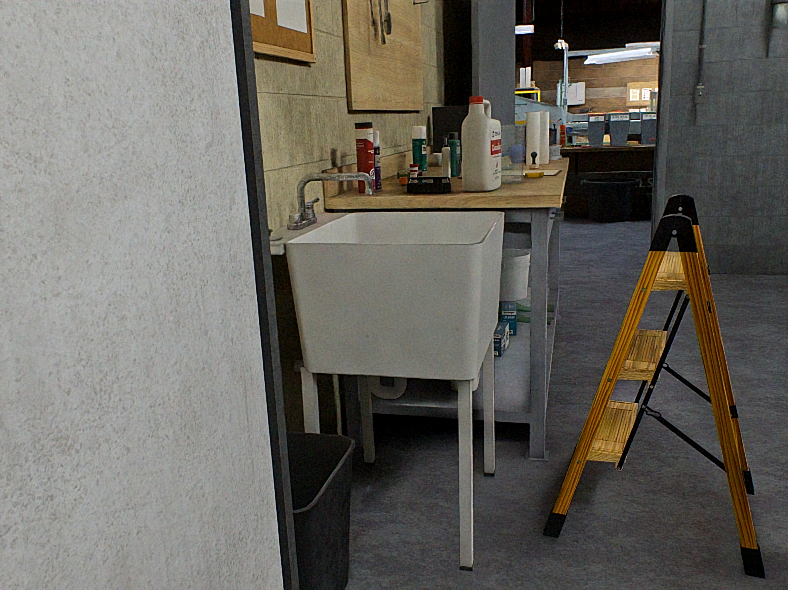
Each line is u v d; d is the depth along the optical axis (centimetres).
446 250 159.7
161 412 65.8
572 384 301.5
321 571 154.5
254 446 82.8
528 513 205.6
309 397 181.7
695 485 217.1
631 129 1090.6
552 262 391.0
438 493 218.6
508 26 460.0
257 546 84.5
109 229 58.2
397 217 217.6
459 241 214.2
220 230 74.0
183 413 69.1
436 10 403.3
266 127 186.9
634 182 721.4
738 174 468.9
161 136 64.1
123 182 59.6
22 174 49.6
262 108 184.2
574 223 735.0
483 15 400.4
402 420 272.5
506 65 460.5
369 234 220.9
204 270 71.5
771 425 255.5
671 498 210.5
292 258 169.9
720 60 454.9
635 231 671.9
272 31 185.9
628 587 172.1
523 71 1660.9
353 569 183.3
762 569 172.9
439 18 412.4
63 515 54.6
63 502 54.6
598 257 560.0
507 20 456.4
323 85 227.8
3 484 49.2
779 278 469.6
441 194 225.3
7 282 48.8
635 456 236.8
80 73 54.5
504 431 259.5
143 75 61.5
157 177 63.8
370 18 269.5
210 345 73.1
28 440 51.1
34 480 51.8
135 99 60.6
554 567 180.8
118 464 60.4
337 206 229.4
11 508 49.9
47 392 52.6
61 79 52.7
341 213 220.1
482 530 198.2
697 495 211.5
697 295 163.7
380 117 294.3
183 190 67.6
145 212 62.4
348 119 253.4
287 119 200.2
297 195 194.3
